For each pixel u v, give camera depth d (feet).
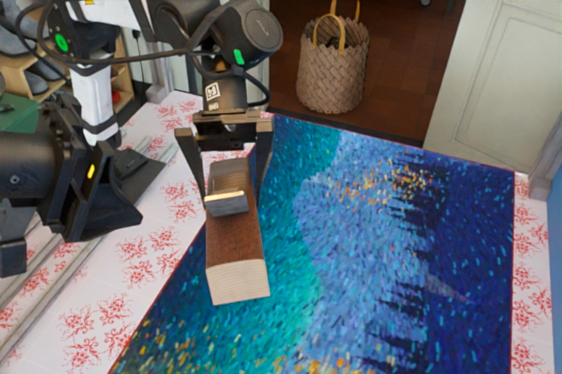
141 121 4.097
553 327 2.758
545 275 3.039
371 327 2.748
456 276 3.013
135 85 8.920
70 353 2.604
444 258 3.112
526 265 3.092
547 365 2.612
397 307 2.845
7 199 1.417
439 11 11.890
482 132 6.566
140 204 3.405
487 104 6.304
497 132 6.415
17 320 2.738
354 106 8.726
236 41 1.788
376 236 3.233
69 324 2.727
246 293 1.694
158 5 1.898
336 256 3.106
